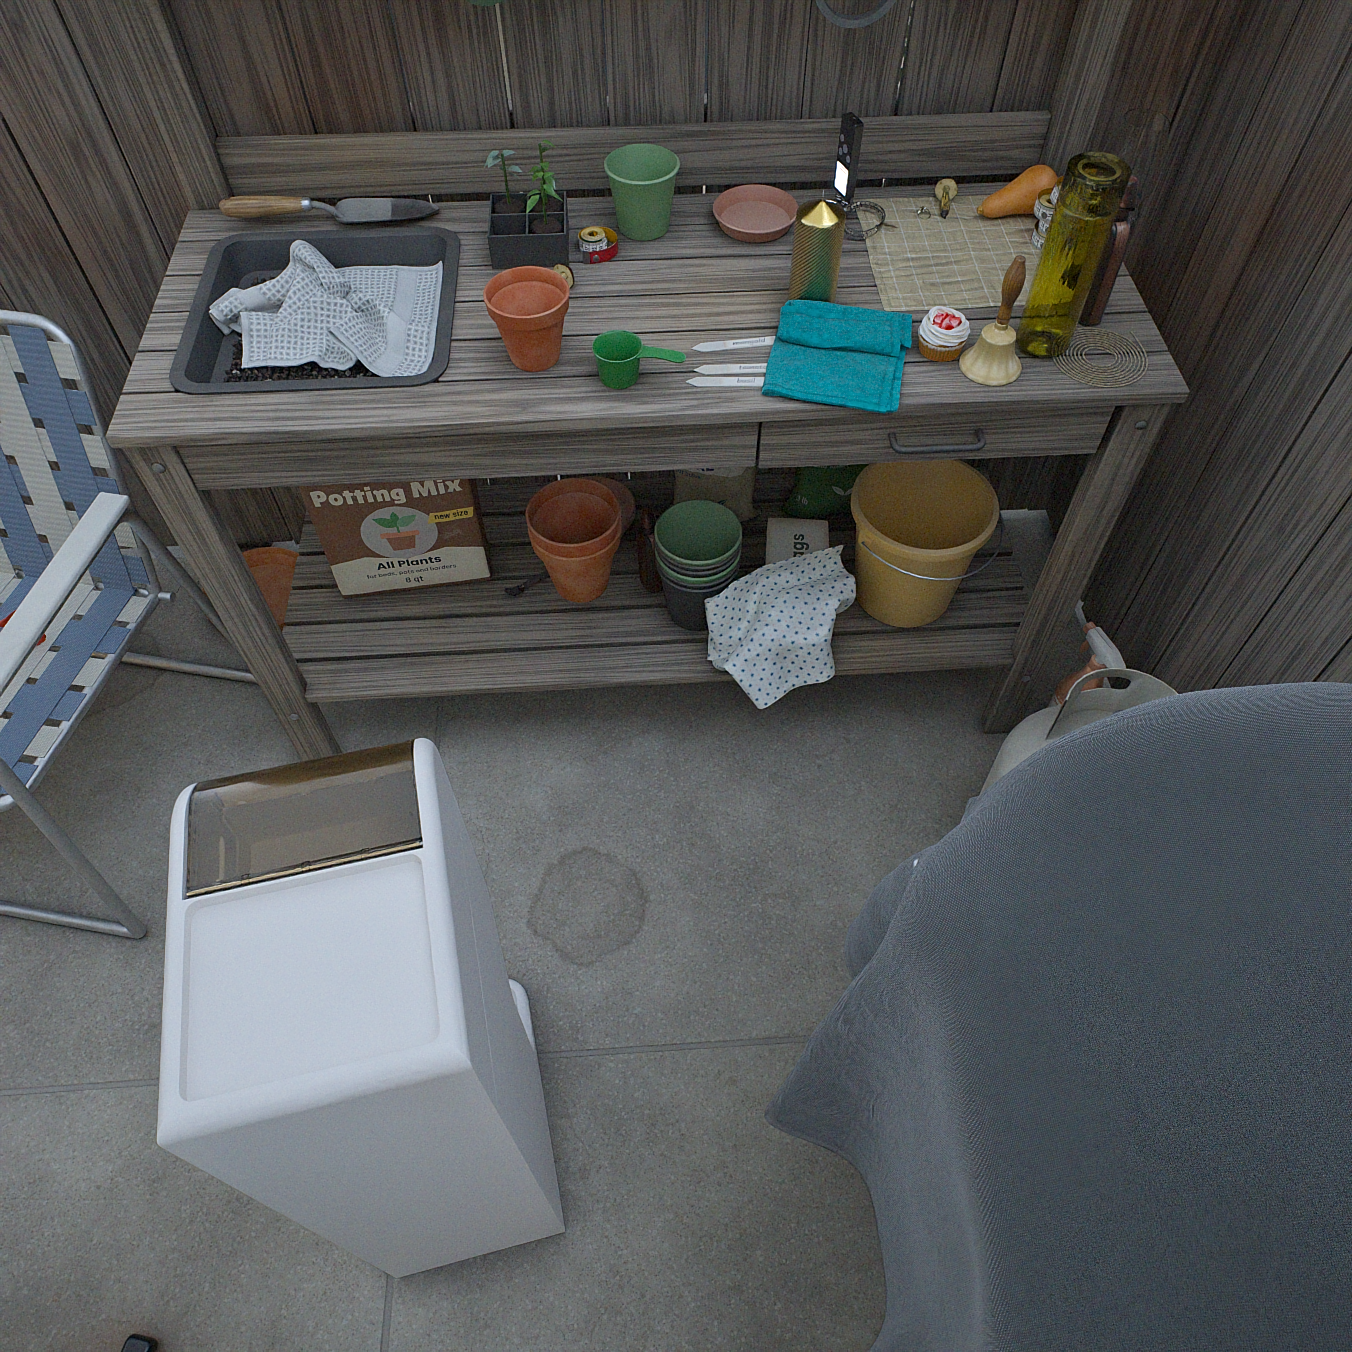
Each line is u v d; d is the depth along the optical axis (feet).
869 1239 5.198
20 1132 5.493
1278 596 5.141
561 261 5.086
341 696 6.139
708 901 6.223
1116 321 4.858
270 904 3.183
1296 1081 2.364
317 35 5.027
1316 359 4.756
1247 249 5.235
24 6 4.867
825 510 6.830
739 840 6.454
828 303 4.796
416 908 3.175
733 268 5.103
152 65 4.851
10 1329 4.993
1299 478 4.925
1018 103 5.492
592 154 5.355
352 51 5.092
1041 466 7.609
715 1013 5.840
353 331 4.823
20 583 5.907
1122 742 2.934
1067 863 2.823
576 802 6.608
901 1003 3.150
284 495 7.382
